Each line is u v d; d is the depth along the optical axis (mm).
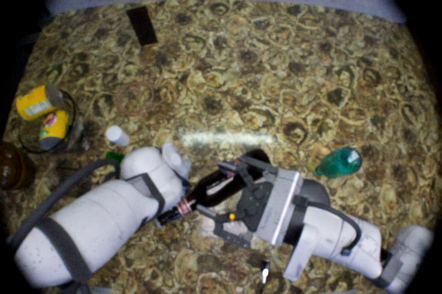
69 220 160
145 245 603
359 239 218
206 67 768
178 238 609
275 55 784
